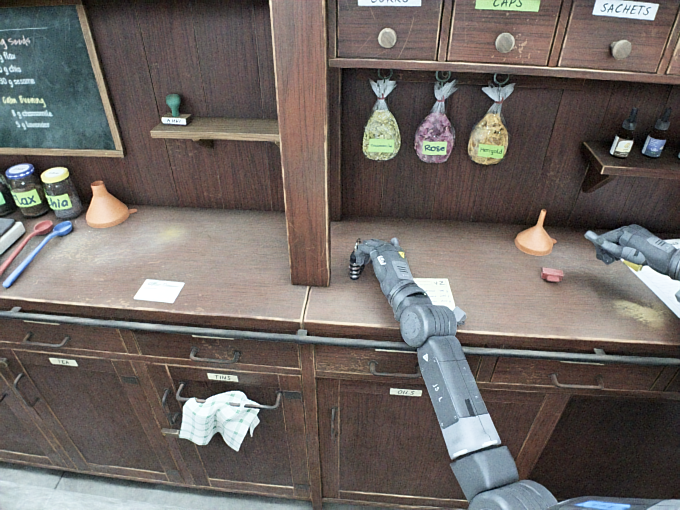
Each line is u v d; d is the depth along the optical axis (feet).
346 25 2.186
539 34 2.125
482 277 3.180
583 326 2.797
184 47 3.112
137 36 3.087
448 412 2.128
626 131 2.907
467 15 2.108
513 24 2.111
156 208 3.910
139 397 3.678
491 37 2.156
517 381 3.123
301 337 2.762
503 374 3.091
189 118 3.266
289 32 2.132
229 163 3.629
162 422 3.878
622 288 3.086
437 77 2.922
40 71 3.261
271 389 3.457
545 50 2.165
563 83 2.972
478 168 3.462
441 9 2.109
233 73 3.192
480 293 3.045
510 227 3.691
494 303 2.967
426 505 4.401
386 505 4.431
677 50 2.094
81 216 3.808
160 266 3.265
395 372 3.177
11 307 3.033
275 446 3.962
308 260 2.958
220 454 4.147
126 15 3.007
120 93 3.349
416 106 3.218
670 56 2.114
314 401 3.472
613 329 2.774
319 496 4.439
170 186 3.809
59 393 3.806
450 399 2.123
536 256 3.378
